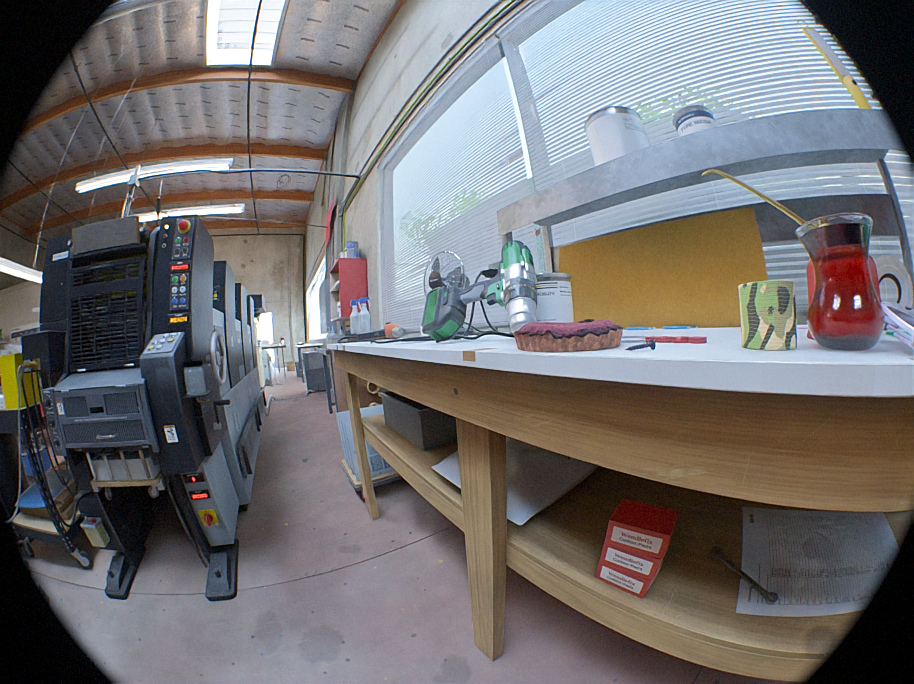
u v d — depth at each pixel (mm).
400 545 1032
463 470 475
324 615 593
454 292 535
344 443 1546
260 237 8490
